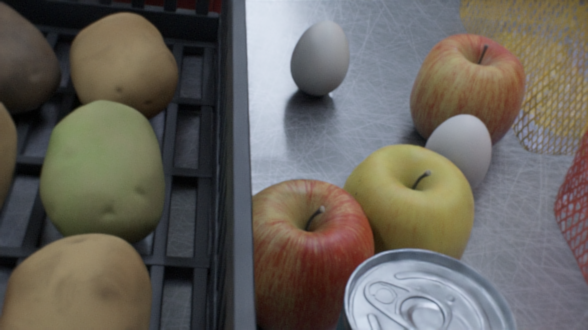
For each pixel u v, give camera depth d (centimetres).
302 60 57.6
